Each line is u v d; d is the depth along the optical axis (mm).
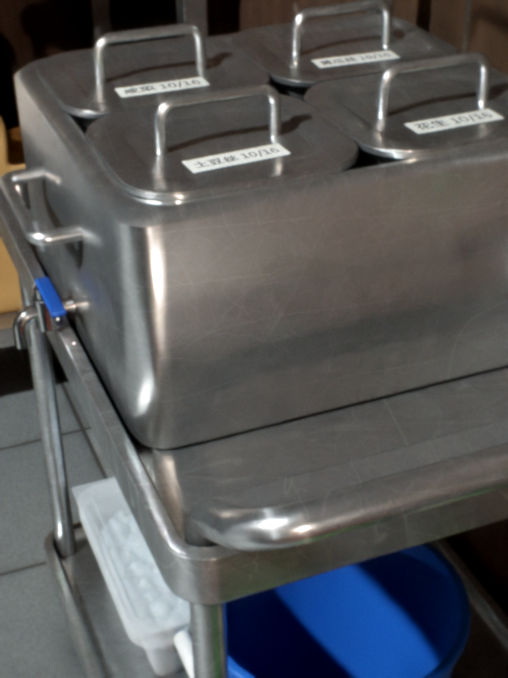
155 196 742
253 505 763
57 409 1318
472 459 652
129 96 909
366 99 896
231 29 1835
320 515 617
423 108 878
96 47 919
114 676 1262
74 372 903
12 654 1516
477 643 1296
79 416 1978
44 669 1493
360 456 817
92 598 1365
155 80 941
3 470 1852
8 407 2004
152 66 972
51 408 1308
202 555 705
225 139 829
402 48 1006
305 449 825
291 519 616
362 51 1000
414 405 870
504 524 1328
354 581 1153
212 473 803
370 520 628
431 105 883
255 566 719
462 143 805
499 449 659
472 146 809
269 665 1178
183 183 752
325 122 844
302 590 1159
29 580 1635
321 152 795
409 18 1289
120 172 769
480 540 1393
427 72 937
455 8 1194
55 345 969
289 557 726
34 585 1626
